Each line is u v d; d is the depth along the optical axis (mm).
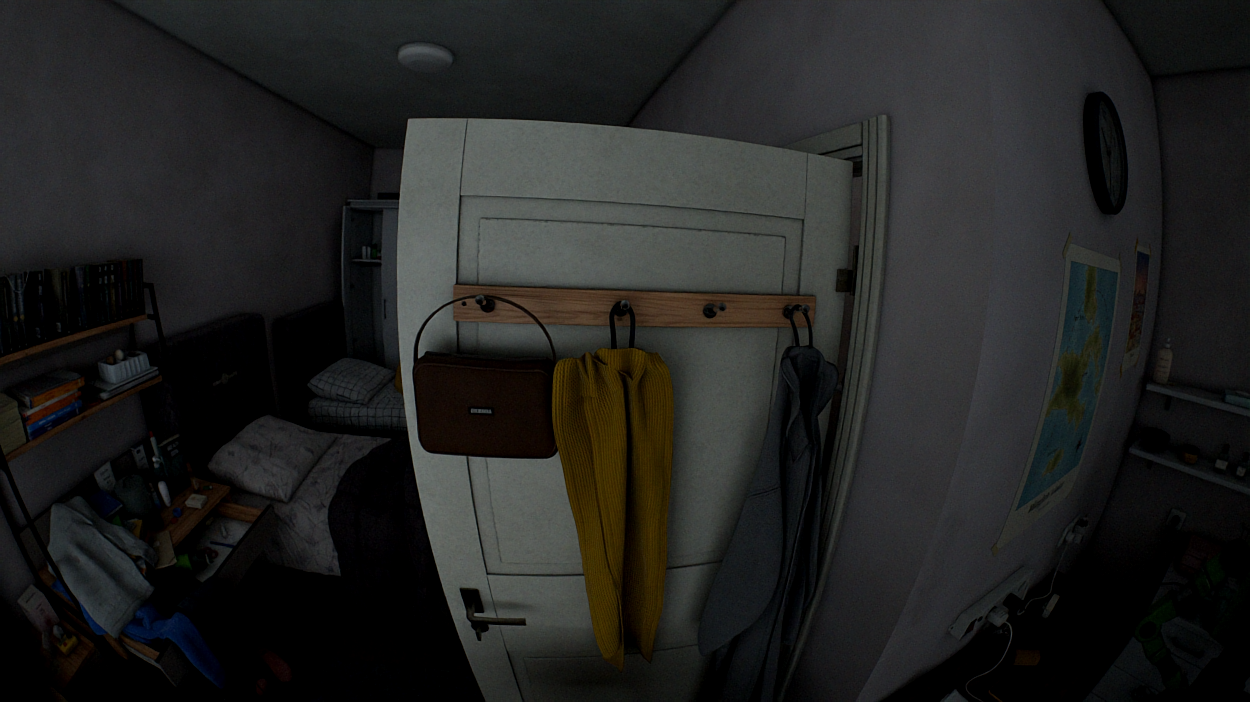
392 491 1509
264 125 1766
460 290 630
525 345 679
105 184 567
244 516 974
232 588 641
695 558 815
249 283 1795
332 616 1170
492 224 646
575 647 760
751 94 1269
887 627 604
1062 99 596
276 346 2109
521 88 2389
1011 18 521
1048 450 701
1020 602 686
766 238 771
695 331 754
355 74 1833
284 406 2140
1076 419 752
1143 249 895
